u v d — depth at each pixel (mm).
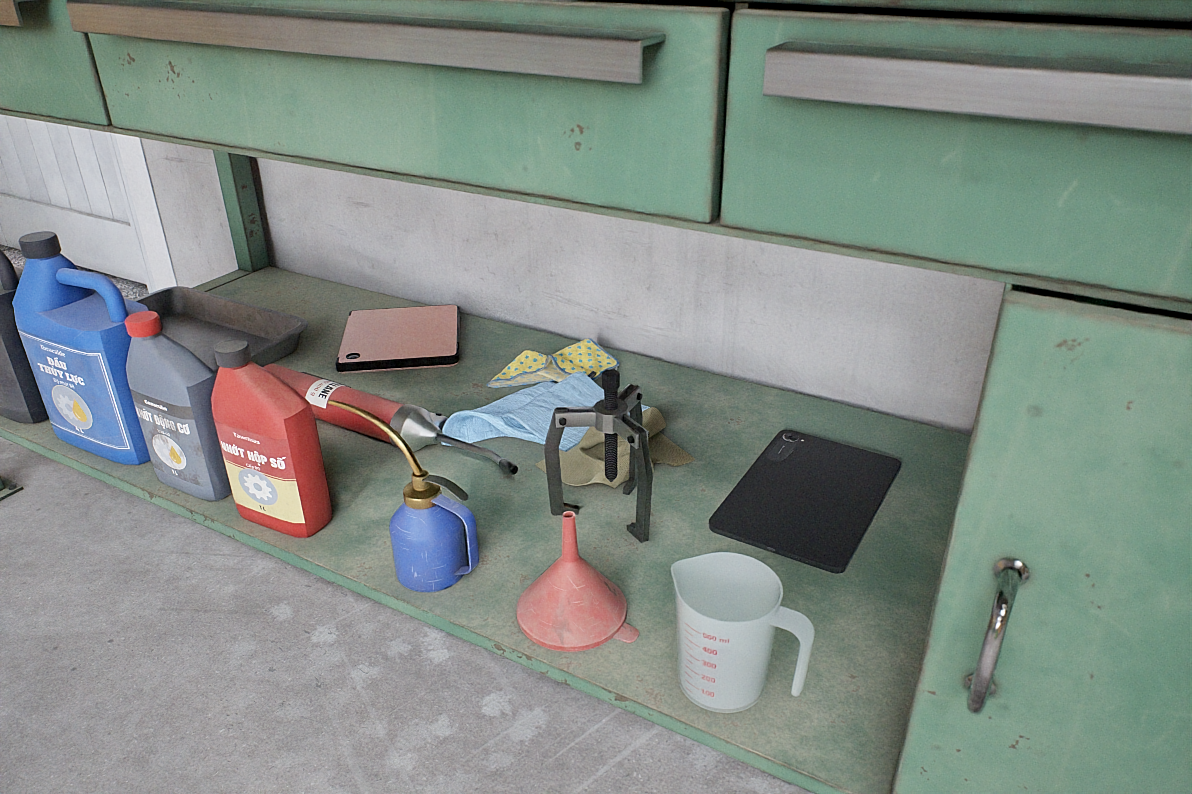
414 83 651
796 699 836
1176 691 547
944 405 1269
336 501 1117
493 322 1582
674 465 1174
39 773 997
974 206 497
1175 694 548
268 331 1530
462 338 1526
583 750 1017
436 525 940
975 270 517
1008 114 439
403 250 1666
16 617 1215
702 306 1397
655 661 879
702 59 538
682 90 552
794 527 1050
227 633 1185
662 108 564
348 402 1229
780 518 1065
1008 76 432
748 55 523
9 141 2290
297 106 718
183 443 1078
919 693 645
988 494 553
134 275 2244
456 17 610
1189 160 438
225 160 1704
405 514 944
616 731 1040
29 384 1258
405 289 1707
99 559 1320
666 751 1015
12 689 1104
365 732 1042
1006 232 494
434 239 1616
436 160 671
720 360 1423
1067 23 902
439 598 961
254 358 1408
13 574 1293
